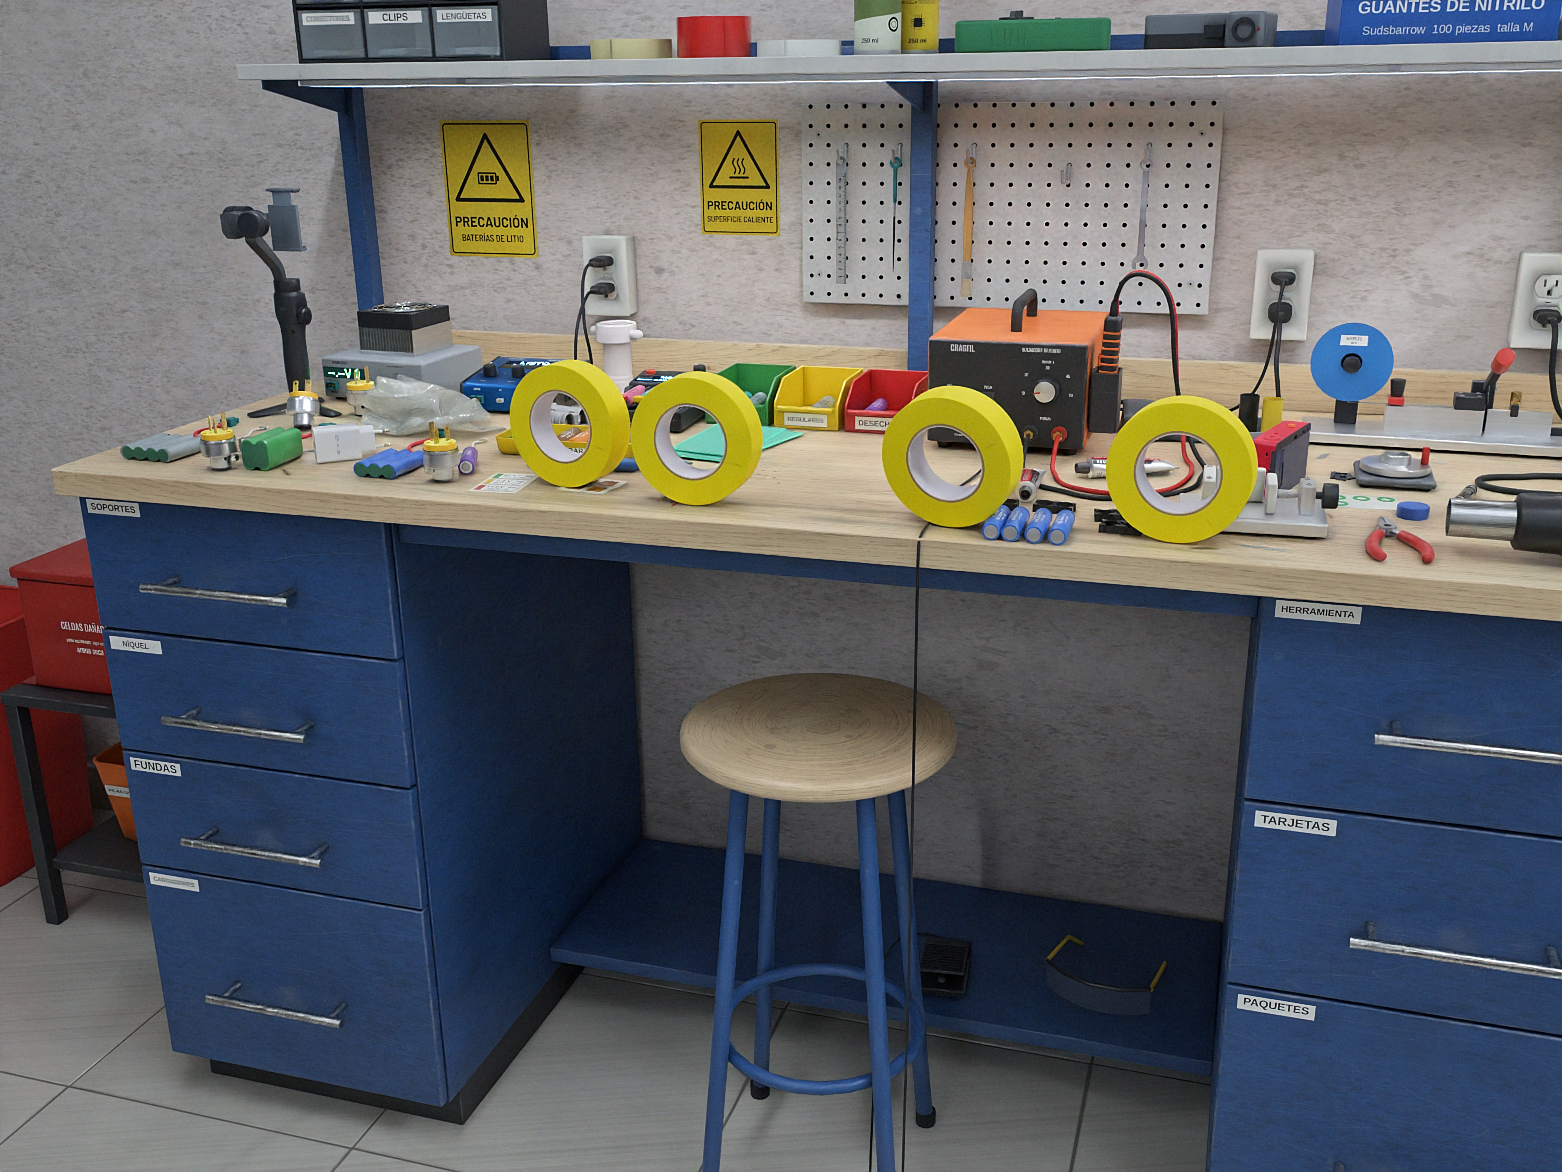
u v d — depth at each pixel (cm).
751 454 154.8
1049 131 197.7
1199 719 219.0
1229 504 140.6
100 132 244.4
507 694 200.7
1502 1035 147.3
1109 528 147.2
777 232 215.2
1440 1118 152.0
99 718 284.8
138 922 251.4
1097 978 211.1
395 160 230.1
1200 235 196.1
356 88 222.0
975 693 228.4
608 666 232.4
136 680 186.8
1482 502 136.9
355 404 201.1
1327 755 143.8
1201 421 139.3
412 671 177.0
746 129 211.9
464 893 194.0
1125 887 231.0
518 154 223.5
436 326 214.2
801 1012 224.9
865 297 212.2
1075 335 176.5
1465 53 158.2
